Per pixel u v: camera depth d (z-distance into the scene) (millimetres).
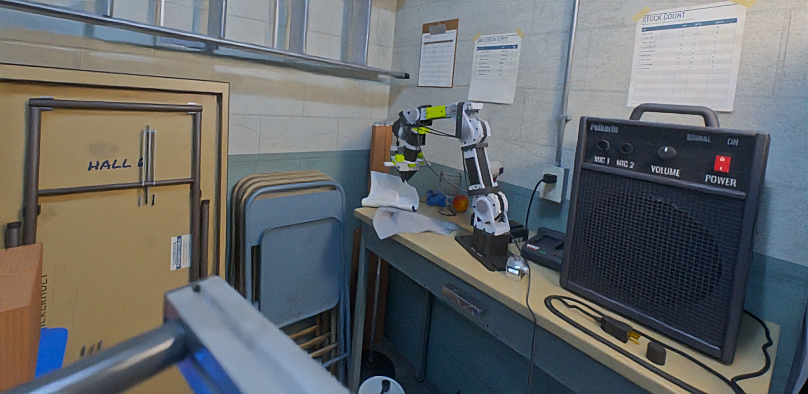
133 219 1061
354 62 1572
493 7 1388
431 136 1646
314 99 1630
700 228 663
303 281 1400
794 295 760
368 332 1780
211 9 1188
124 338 1045
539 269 941
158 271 1100
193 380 218
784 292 772
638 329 714
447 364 1533
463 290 935
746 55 828
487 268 916
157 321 1097
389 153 1764
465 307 887
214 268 1204
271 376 188
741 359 650
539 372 1205
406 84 1797
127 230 1051
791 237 767
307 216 1454
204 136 1191
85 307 990
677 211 681
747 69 826
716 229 639
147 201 1064
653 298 718
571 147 1137
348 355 1484
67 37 1073
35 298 572
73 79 979
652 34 971
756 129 813
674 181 684
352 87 1757
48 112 946
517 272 861
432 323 1610
